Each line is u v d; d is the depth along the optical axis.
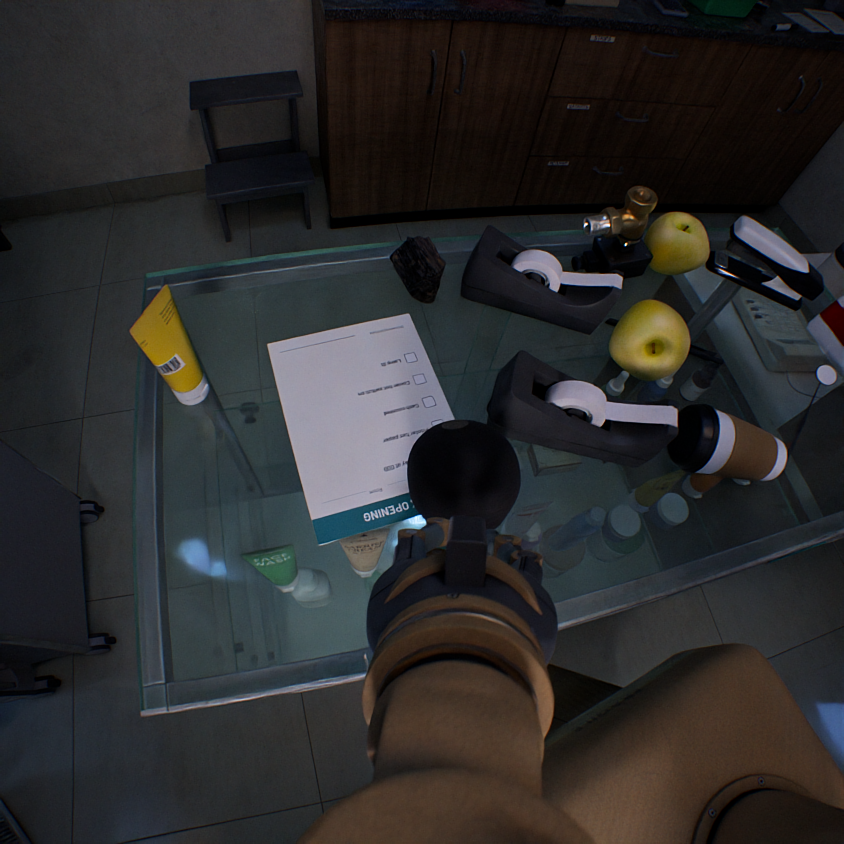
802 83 1.665
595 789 0.285
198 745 1.100
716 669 0.339
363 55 1.340
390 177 1.762
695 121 1.773
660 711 0.321
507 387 0.417
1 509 0.896
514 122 1.655
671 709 0.320
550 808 0.075
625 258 0.547
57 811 0.992
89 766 1.043
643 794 0.282
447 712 0.112
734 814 0.264
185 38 1.497
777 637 1.361
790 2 1.704
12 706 1.079
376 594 0.199
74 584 1.114
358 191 1.785
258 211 1.991
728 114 1.766
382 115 1.532
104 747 1.067
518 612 0.173
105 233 1.867
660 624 1.356
